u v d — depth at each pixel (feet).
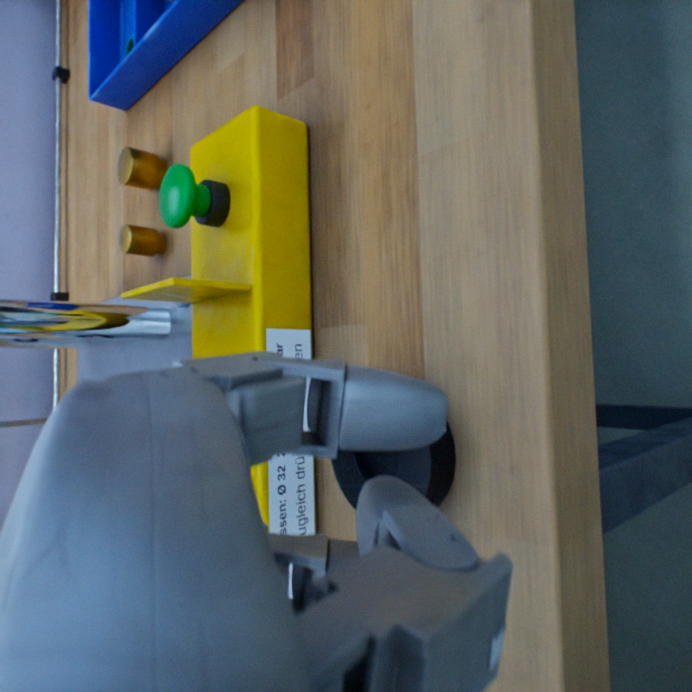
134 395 0.324
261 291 1.043
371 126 1.020
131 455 0.258
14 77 2.513
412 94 0.946
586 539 0.805
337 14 1.098
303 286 1.115
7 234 2.455
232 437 0.305
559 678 0.734
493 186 0.823
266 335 1.042
